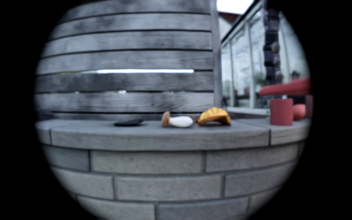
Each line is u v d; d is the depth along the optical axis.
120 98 0.613
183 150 0.356
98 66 0.614
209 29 0.638
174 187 0.378
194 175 0.389
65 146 0.344
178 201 0.385
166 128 0.407
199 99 0.625
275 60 0.413
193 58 0.630
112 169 0.374
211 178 0.383
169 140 0.354
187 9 0.637
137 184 0.375
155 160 0.379
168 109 0.618
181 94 0.623
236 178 0.384
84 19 0.618
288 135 0.367
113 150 0.351
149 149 0.352
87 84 0.609
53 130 0.344
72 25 0.615
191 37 0.633
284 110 0.389
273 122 0.419
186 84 0.625
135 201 0.380
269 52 0.417
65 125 0.428
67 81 0.606
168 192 0.377
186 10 0.637
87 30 0.617
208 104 0.625
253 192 0.385
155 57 0.624
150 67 0.622
